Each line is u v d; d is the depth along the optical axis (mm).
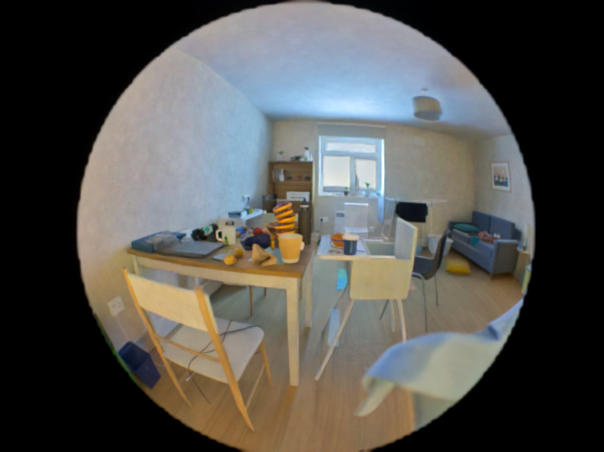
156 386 725
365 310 1917
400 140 3783
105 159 717
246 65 1702
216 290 2229
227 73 1815
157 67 822
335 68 1835
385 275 1031
